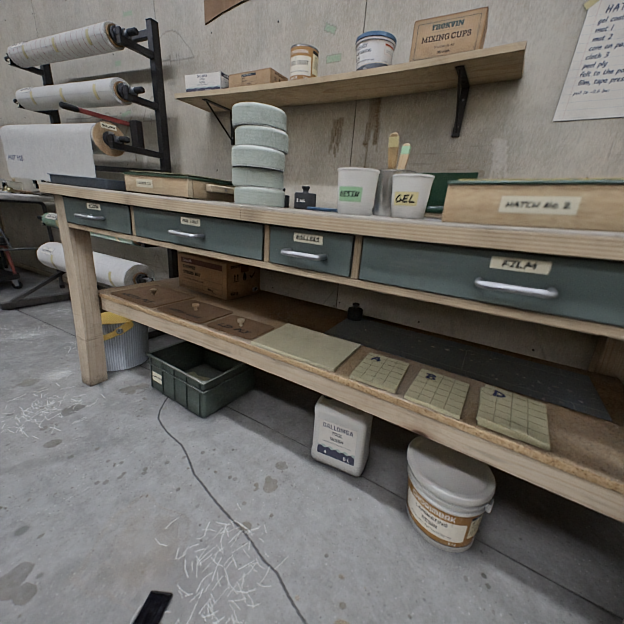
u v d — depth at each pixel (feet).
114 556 2.671
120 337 5.084
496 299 1.846
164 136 5.851
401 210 2.463
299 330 3.694
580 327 1.700
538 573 2.806
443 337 3.924
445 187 3.647
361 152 4.449
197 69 5.603
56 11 7.139
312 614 2.386
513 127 3.579
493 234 1.727
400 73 3.457
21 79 8.386
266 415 4.364
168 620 2.314
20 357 5.482
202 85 4.852
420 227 1.903
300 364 3.012
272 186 2.958
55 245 7.354
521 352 3.962
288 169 5.092
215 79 4.722
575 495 2.095
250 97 4.613
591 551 3.030
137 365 5.409
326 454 3.575
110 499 3.123
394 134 2.692
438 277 1.977
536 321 1.786
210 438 3.903
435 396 2.584
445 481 2.797
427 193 2.437
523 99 3.499
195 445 3.788
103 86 5.357
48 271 10.002
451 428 2.400
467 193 1.859
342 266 2.298
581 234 1.560
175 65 5.829
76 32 5.430
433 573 2.703
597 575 2.839
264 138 2.788
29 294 7.620
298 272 2.525
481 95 3.667
